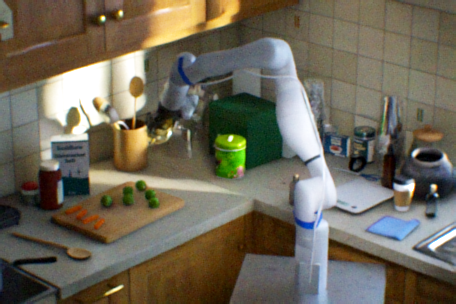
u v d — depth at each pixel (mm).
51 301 3304
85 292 3434
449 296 3476
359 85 4226
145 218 3671
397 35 4049
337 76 4282
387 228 3645
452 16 3874
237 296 3380
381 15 4072
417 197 3823
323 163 3311
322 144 4276
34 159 3928
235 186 3957
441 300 3507
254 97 4204
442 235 3606
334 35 4239
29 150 3902
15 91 3792
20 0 3313
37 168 3949
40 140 3927
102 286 3482
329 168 4102
